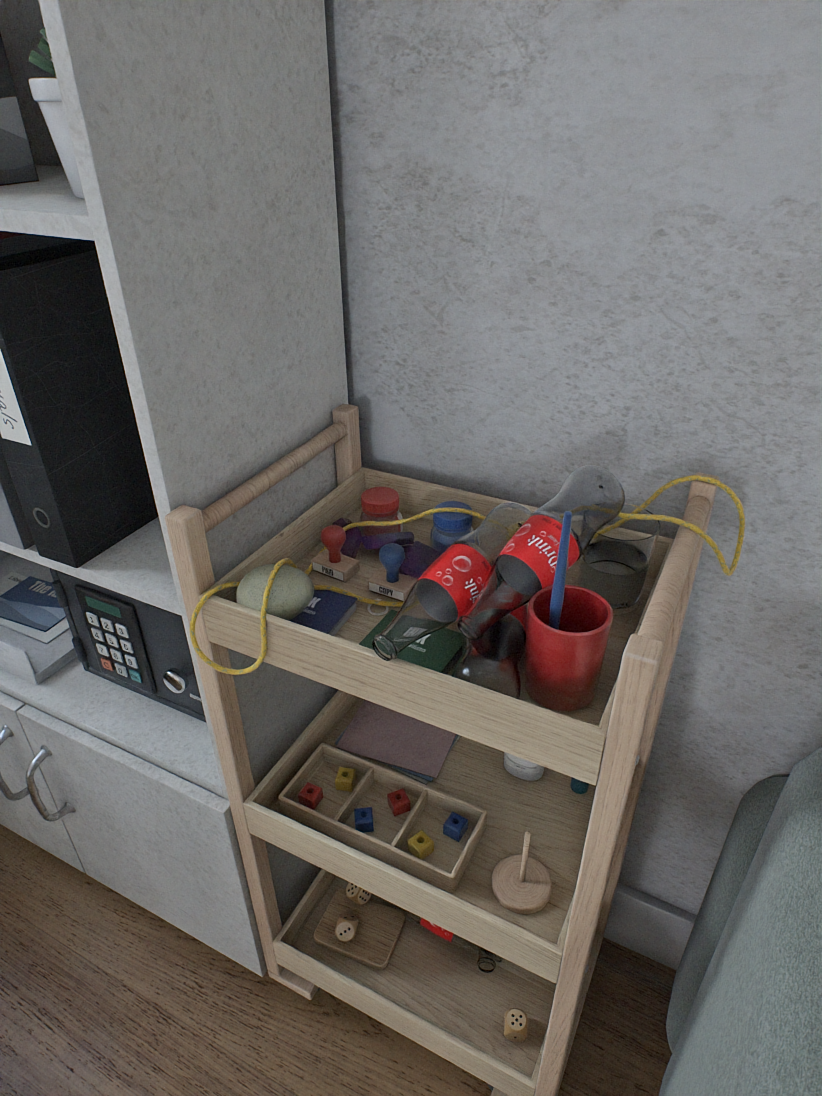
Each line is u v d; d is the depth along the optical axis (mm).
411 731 1009
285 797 884
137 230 556
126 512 858
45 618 1164
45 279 693
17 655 1026
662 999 1129
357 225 802
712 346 695
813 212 607
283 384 771
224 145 614
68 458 765
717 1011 580
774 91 579
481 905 799
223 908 1027
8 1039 1087
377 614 737
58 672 1070
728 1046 487
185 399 646
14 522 824
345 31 707
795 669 823
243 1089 1031
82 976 1163
